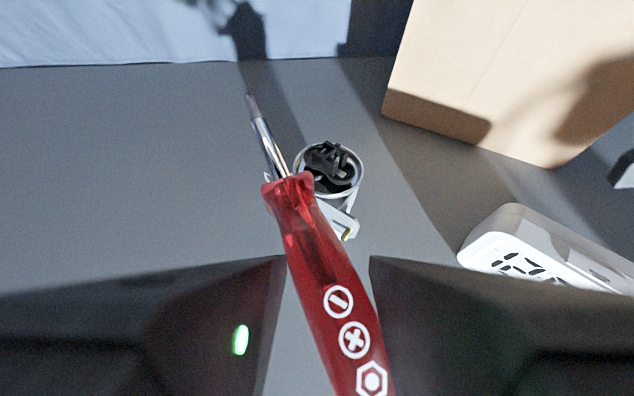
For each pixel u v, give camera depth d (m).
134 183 0.286
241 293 0.056
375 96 0.426
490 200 0.293
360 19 0.468
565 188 0.311
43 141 0.323
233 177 0.299
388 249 0.248
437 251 0.249
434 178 0.312
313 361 0.188
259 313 0.071
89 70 0.440
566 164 0.339
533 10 0.236
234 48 0.466
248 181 0.296
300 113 0.386
